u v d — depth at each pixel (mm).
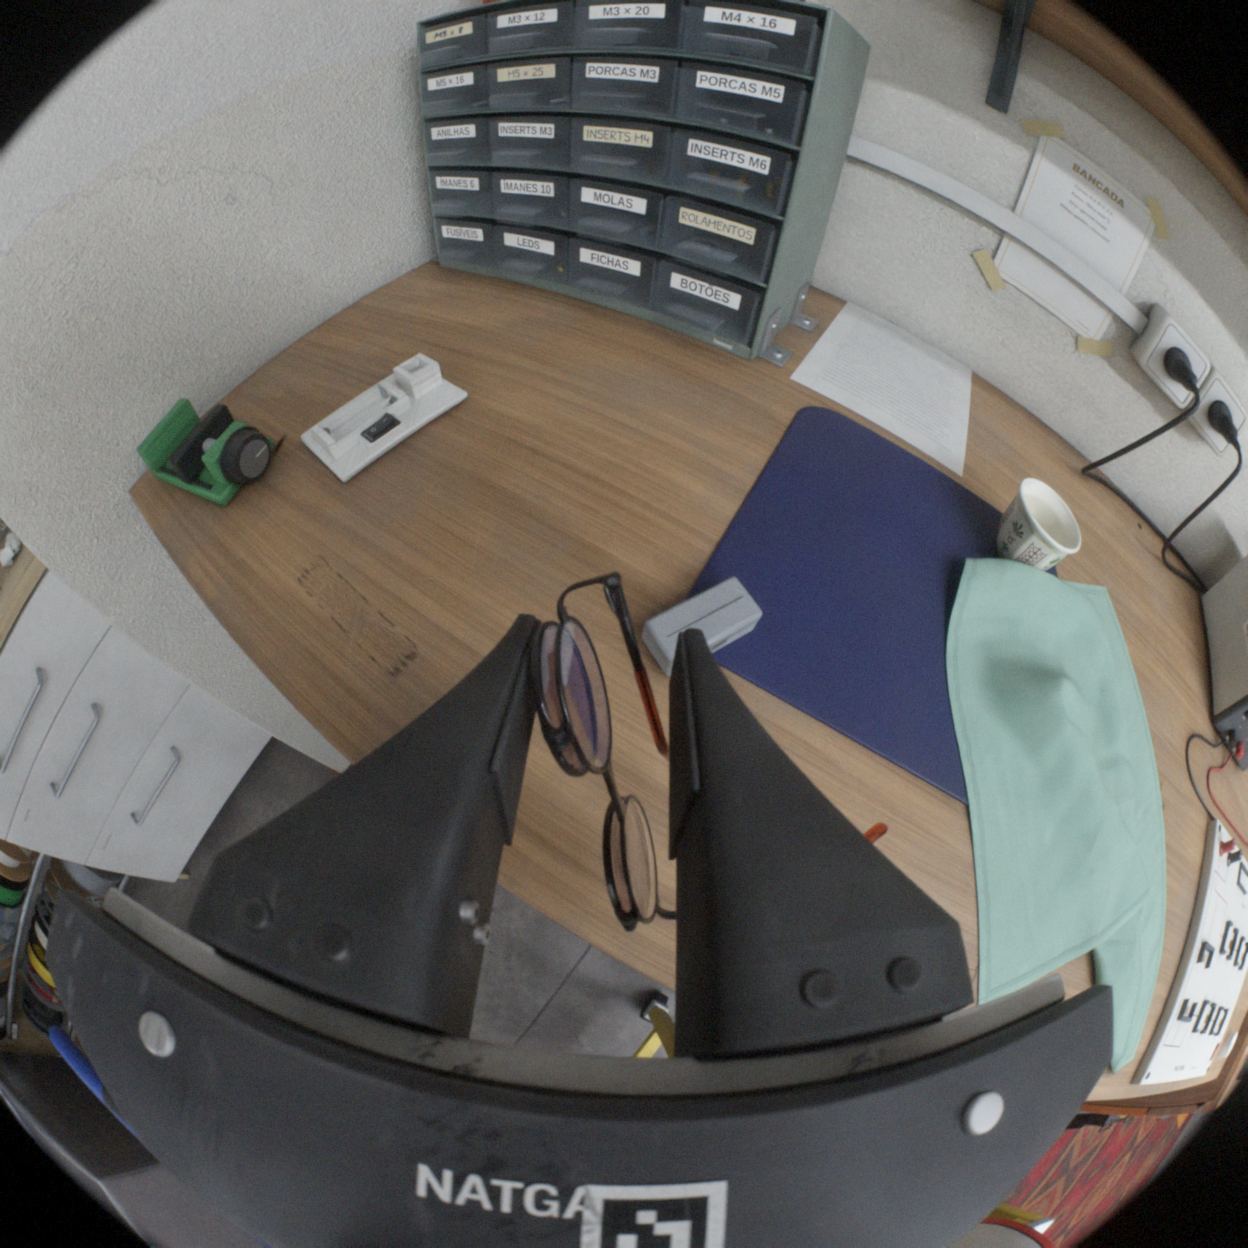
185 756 771
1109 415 351
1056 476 375
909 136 272
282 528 292
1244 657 212
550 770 234
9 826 325
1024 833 218
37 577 355
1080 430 396
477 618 268
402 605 270
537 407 348
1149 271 186
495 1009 854
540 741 240
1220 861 165
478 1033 822
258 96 167
